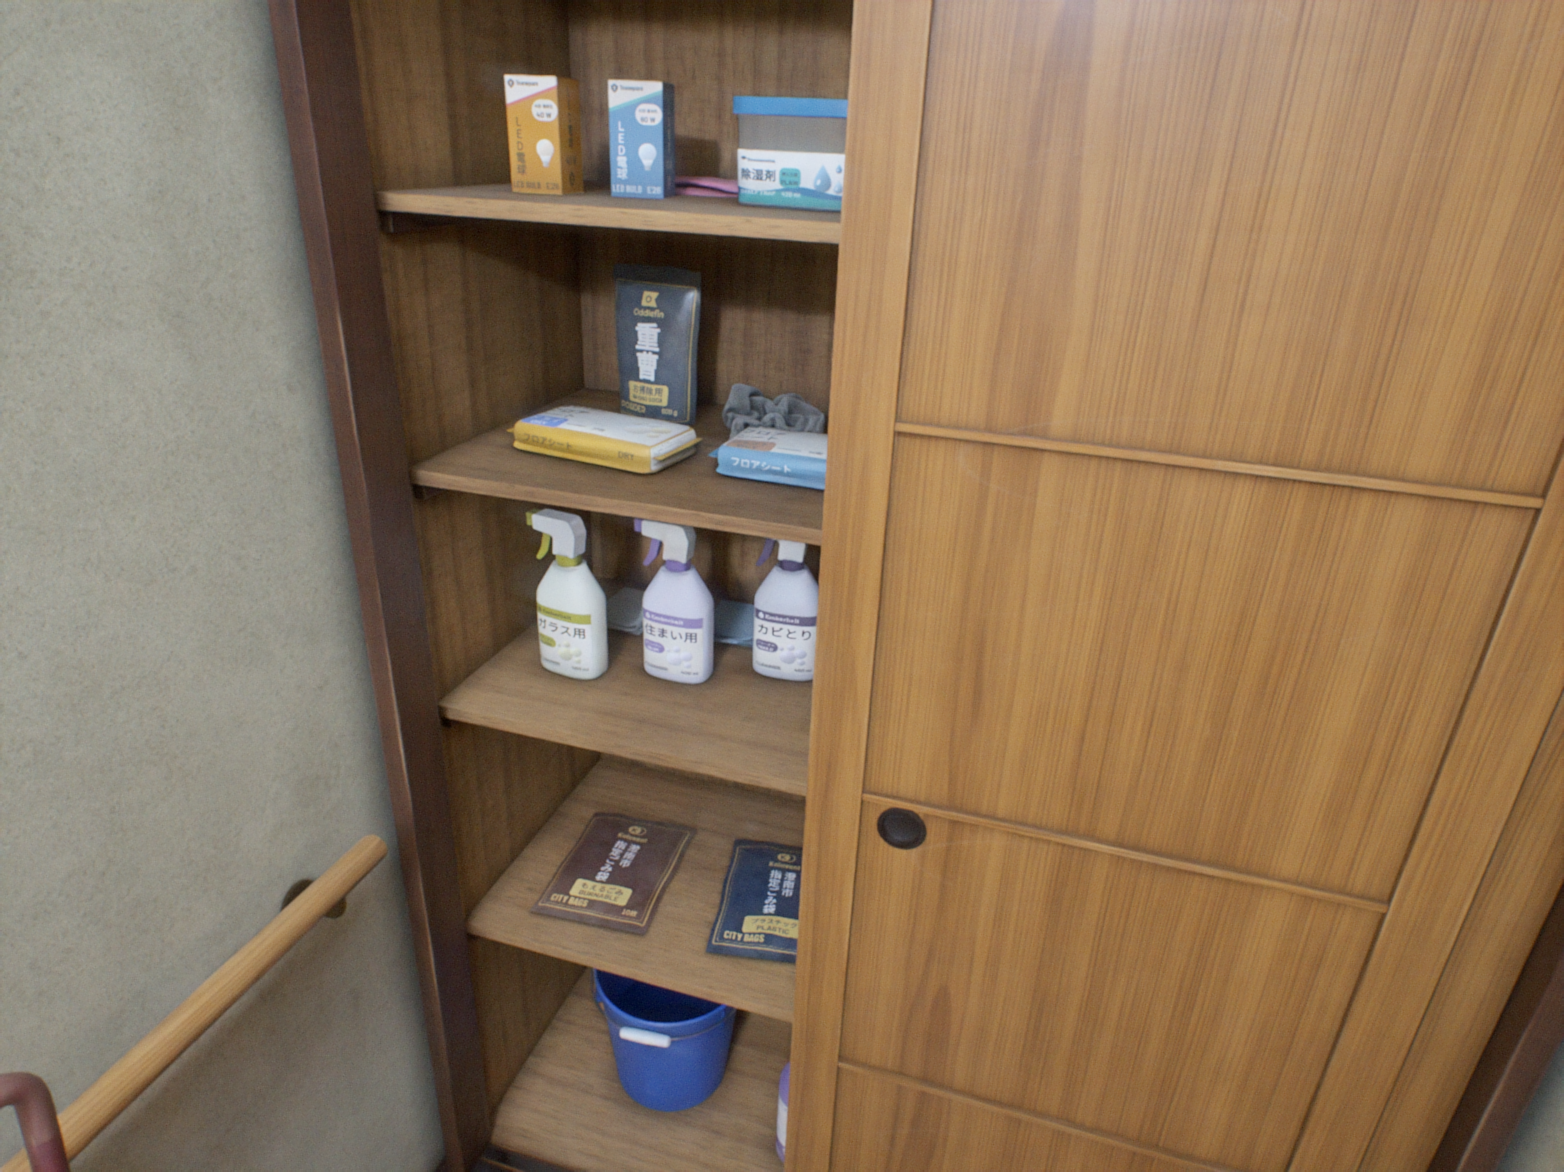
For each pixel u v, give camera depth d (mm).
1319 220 792
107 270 863
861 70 837
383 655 1245
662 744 1334
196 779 1046
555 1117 1781
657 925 1582
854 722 1094
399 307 1199
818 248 1476
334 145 1022
